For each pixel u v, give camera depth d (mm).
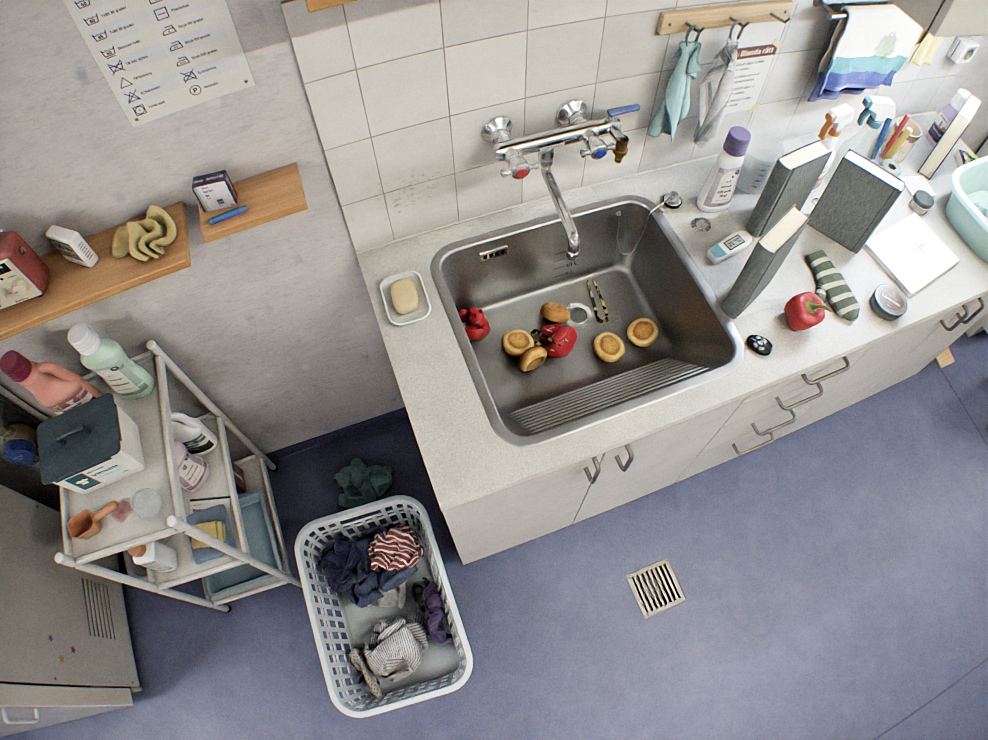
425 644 1734
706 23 1052
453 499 1065
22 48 655
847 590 1823
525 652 1763
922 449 2043
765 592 1831
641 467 1494
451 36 929
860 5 1127
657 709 1679
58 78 718
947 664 1689
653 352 1469
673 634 1781
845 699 1664
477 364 1183
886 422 2094
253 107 913
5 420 1283
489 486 1076
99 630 1562
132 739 1598
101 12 670
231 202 989
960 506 1938
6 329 890
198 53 790
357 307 1494
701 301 1278
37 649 1251
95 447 1049
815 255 1290
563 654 1759
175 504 1117
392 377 1860
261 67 857
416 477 2013
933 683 1665
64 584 1478
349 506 1939
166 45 756
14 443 1235
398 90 987
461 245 1312
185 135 902
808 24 1142
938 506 1942
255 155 997
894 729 1608
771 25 1118
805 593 1825
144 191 957
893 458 2029
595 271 1567
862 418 2102
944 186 1440
